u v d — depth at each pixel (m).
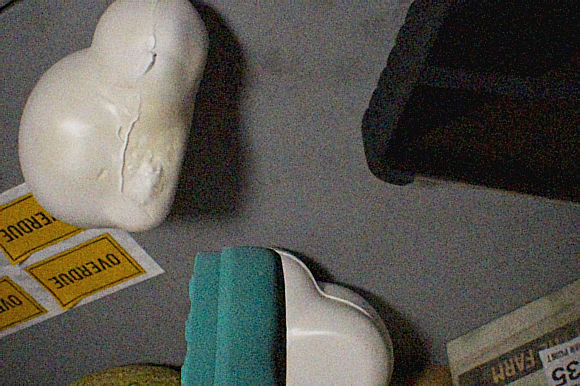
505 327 0.672
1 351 0.677
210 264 0.137
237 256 0.138
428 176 0.537
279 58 0.525
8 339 0.669
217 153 0.567
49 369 0.693
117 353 0.685
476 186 0.544
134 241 0.610
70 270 0.622
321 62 0.529
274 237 0.616
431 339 0.694
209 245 0.617
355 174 0.584
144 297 0.647
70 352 0.681
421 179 0.537
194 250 0.620
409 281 0.651
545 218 0.619
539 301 0.667
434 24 0.469
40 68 0.520
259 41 0.517
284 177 0.583
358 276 0.645
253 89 0.538
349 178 0.586
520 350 0.653
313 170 0.580
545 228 0.625
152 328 0.668
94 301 0.647
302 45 0.521
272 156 0.571
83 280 0.629
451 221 0.616
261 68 0.529
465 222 0.617
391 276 0.647
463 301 0.668
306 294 0.594
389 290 0.656
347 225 0.613
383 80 0.515
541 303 0.665
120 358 0.689
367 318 0.599
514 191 0.549
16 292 0.634
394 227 0.616
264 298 0.131
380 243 0.625
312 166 0.578
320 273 0.641
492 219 0.616
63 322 0.659
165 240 0.612
